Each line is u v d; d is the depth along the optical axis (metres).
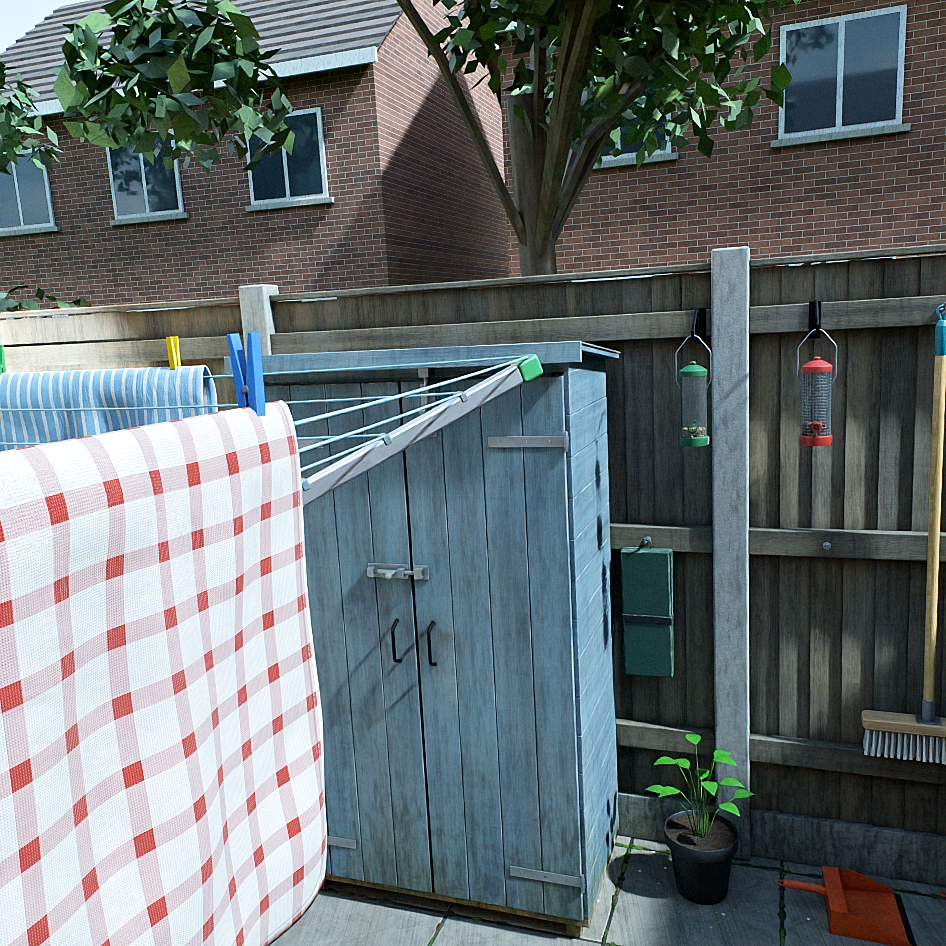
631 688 2.838
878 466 2.474
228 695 0.530
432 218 13.427
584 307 2.665
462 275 14.696
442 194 13.813
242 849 0.546
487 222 15.914
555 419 2.177
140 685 0.451
